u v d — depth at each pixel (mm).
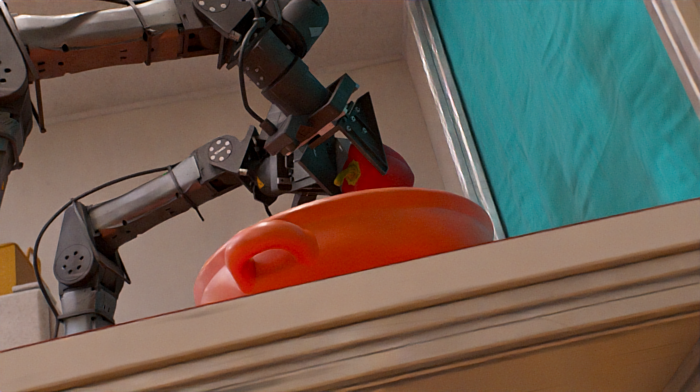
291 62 1129
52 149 2863
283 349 604
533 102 1330
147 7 1087
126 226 1380
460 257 617
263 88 1139
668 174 896
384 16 2834
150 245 2698
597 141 1086
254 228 688
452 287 607
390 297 606
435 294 605
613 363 795
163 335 602
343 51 2932
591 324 602
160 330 604
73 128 2898
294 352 602
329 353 609
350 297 607
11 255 2141
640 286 620
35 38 1031
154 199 1371
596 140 1088
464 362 616
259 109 2916
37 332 1878
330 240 699
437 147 2758
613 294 618
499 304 610
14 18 1039
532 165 1380
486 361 620
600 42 996
